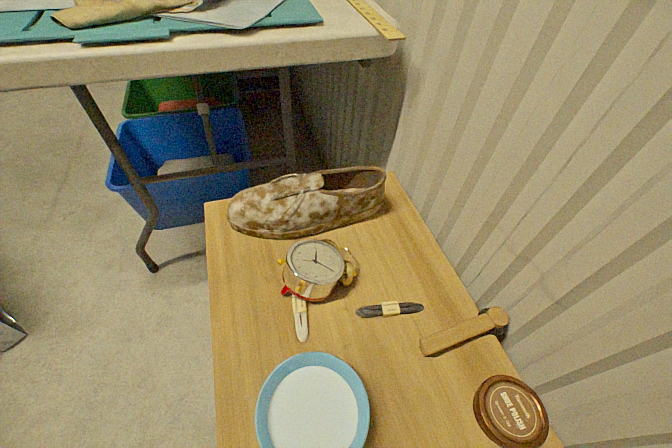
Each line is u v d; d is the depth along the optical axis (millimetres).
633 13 249
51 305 958
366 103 797
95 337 903
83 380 831
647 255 279
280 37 471
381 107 732
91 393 813
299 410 347
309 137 1552
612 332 309
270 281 478
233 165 816
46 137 1477
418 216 573
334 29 496
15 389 812
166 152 1281
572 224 341
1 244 1091
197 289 1010
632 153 273
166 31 439
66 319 933
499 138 413
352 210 527
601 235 301
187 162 1259
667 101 238
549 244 374
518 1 349
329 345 420
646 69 243
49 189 1265
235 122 1269
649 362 295
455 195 512
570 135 324
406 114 612
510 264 425
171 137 1244
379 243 531
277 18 487
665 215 250
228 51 461
